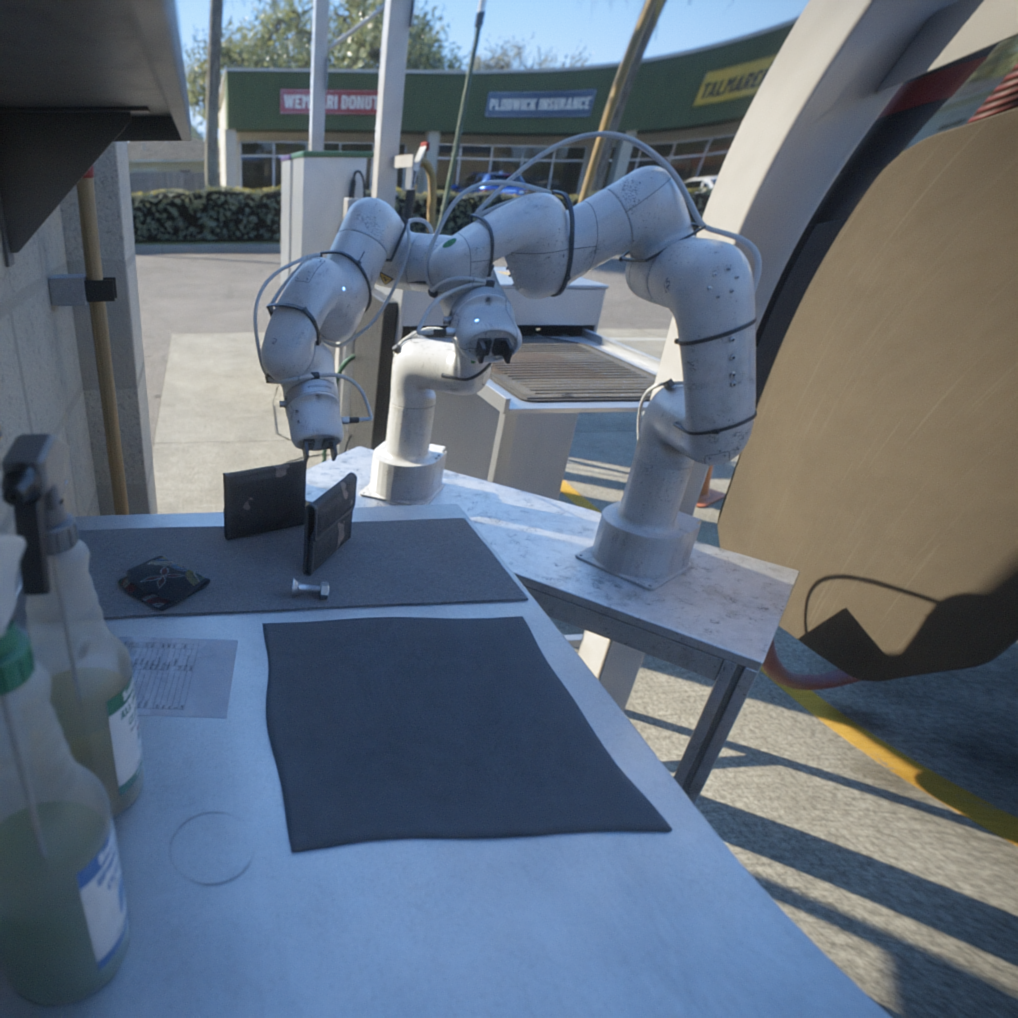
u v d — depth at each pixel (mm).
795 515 1109
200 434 4108
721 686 889
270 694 668
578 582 1012
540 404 1468
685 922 464
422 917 470
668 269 772
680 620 924
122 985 430
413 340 1164
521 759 596
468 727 630
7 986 428
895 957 1394
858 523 1011
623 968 437
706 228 779
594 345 1999
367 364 2287
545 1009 415
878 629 996
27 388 859
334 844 521
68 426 1100
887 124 1082
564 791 563
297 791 563
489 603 818
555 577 1025
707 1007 421
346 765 589
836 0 1019
